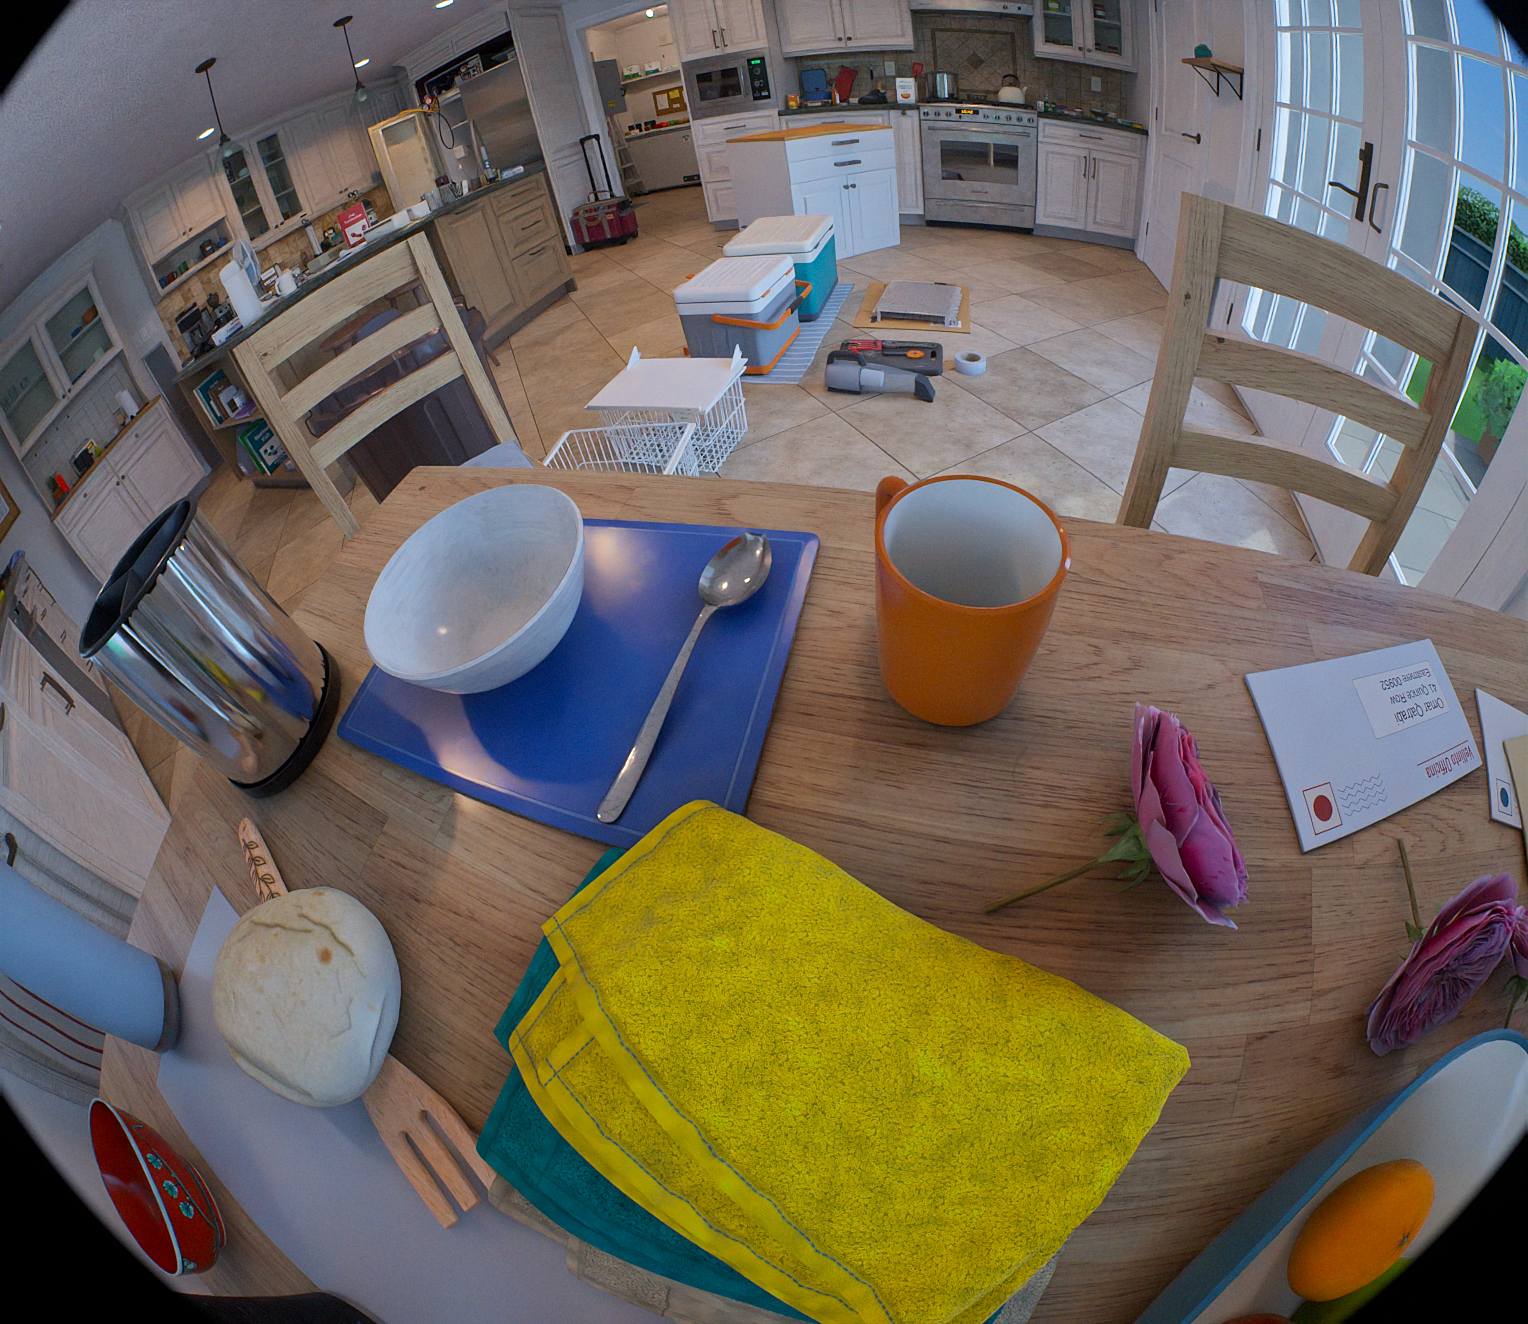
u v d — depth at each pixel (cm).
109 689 154.0
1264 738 23.1
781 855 21.6
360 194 326.7
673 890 20.5
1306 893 17.2
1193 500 138.5
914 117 277.0
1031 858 22.3
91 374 159.6
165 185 157.2
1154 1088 10.4
